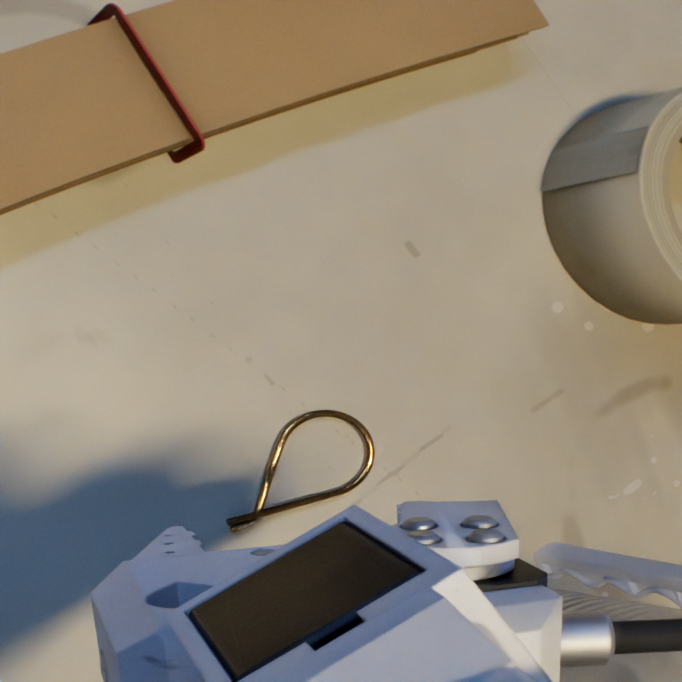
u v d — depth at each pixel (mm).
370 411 353
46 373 306
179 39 281
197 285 320
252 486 341
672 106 324
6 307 297
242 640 130
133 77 278
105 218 303
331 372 345
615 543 409
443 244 352
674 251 335
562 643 180
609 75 367
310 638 123
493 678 110
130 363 316
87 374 311
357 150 332
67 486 316
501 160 355
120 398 317
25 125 268
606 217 341
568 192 353
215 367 328
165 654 152
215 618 140
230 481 337
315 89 300
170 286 316
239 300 326
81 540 321
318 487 351
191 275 318
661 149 325
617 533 409
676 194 390
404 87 334
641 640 182
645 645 182
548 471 389
